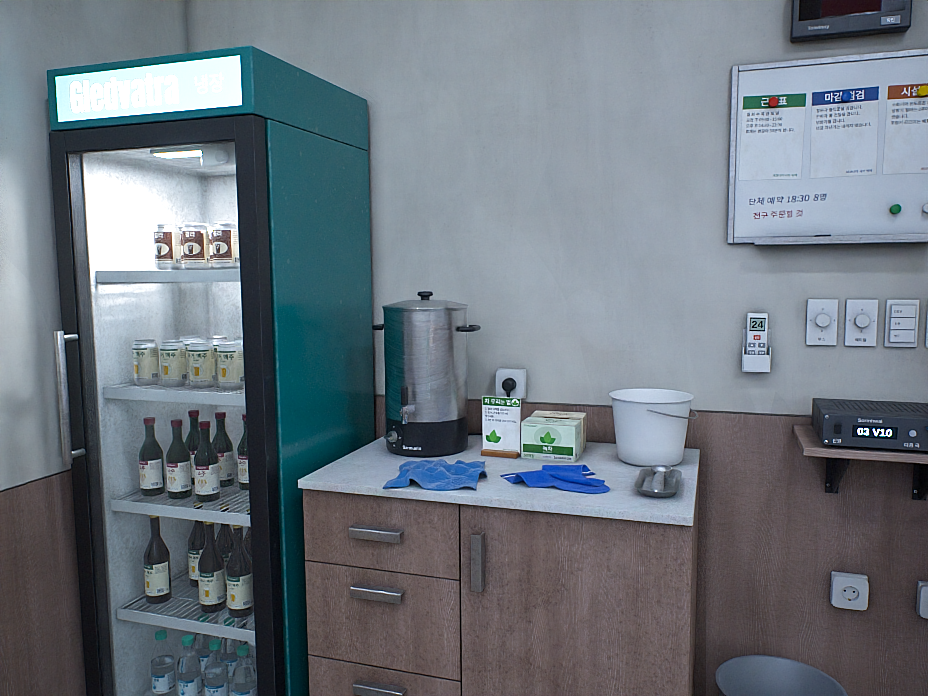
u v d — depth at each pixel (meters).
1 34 1.817
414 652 1.757
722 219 1.983
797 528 2.004
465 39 2.153
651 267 2.054
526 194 2.144
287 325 1.859
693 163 1.992
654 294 2.059
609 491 1.673
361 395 2.259
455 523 1.689
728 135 1.957
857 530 1.957
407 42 2.210
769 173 1.924
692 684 1.907
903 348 1.879
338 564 1.804
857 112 1.846
